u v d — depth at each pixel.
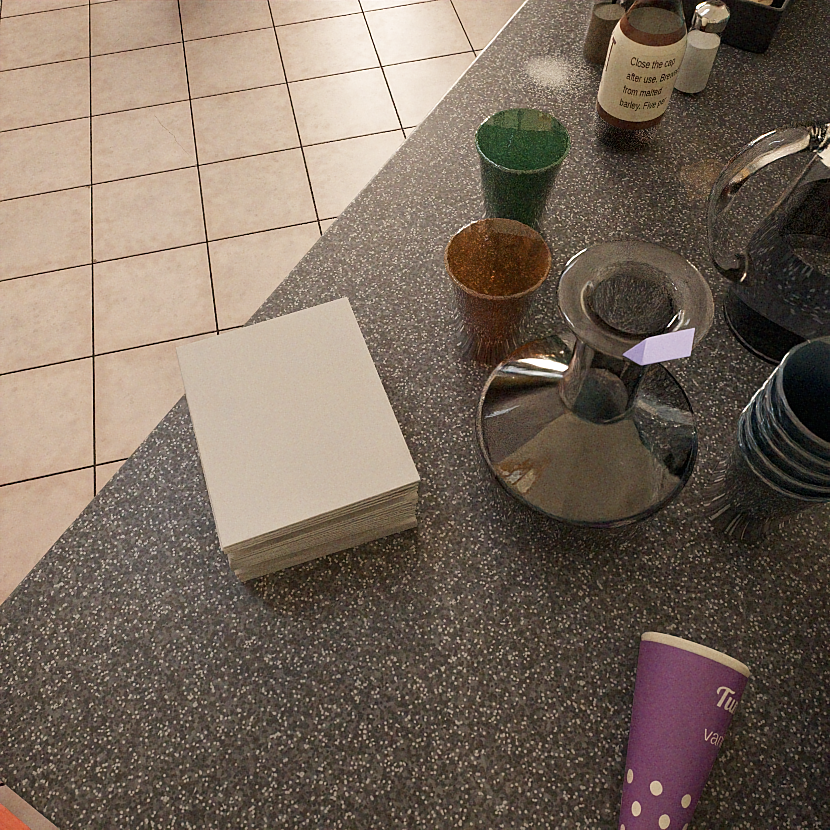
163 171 2.028
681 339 0.309
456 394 0.564
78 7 2.438
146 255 1.870
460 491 0.523
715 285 0.611
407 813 0.422
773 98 0.729
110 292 1.812
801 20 0.792
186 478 0.534
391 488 0.450
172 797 0.429
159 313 1.774
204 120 2.131
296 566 0.498
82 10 2.429
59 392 1.666
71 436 1.607
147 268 1.848
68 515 1.512
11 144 2.100
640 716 0.412
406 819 0.420
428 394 0.565
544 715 0.446
